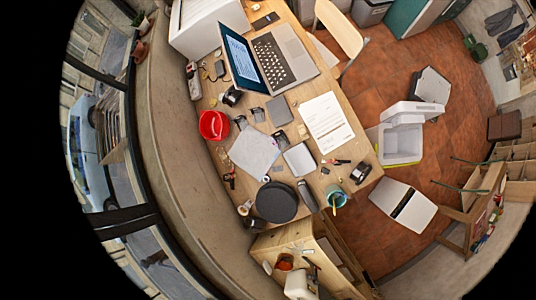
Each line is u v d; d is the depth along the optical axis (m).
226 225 0.434
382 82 1.461
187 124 0.550
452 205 1.124
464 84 1.466
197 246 0.256
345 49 0.804
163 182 0.298
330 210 1.216
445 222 1.074
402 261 0.995
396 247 1.068
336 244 0.736
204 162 0.550
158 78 0.432
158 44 0.464
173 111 0.482
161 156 0.325
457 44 1.613
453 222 1.029
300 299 0.236
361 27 1.573
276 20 0.757
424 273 0.611
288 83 0.664
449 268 0.411
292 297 0.239
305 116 0.647
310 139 0.631
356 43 0.702
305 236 0.443
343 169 0.604
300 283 0.293
